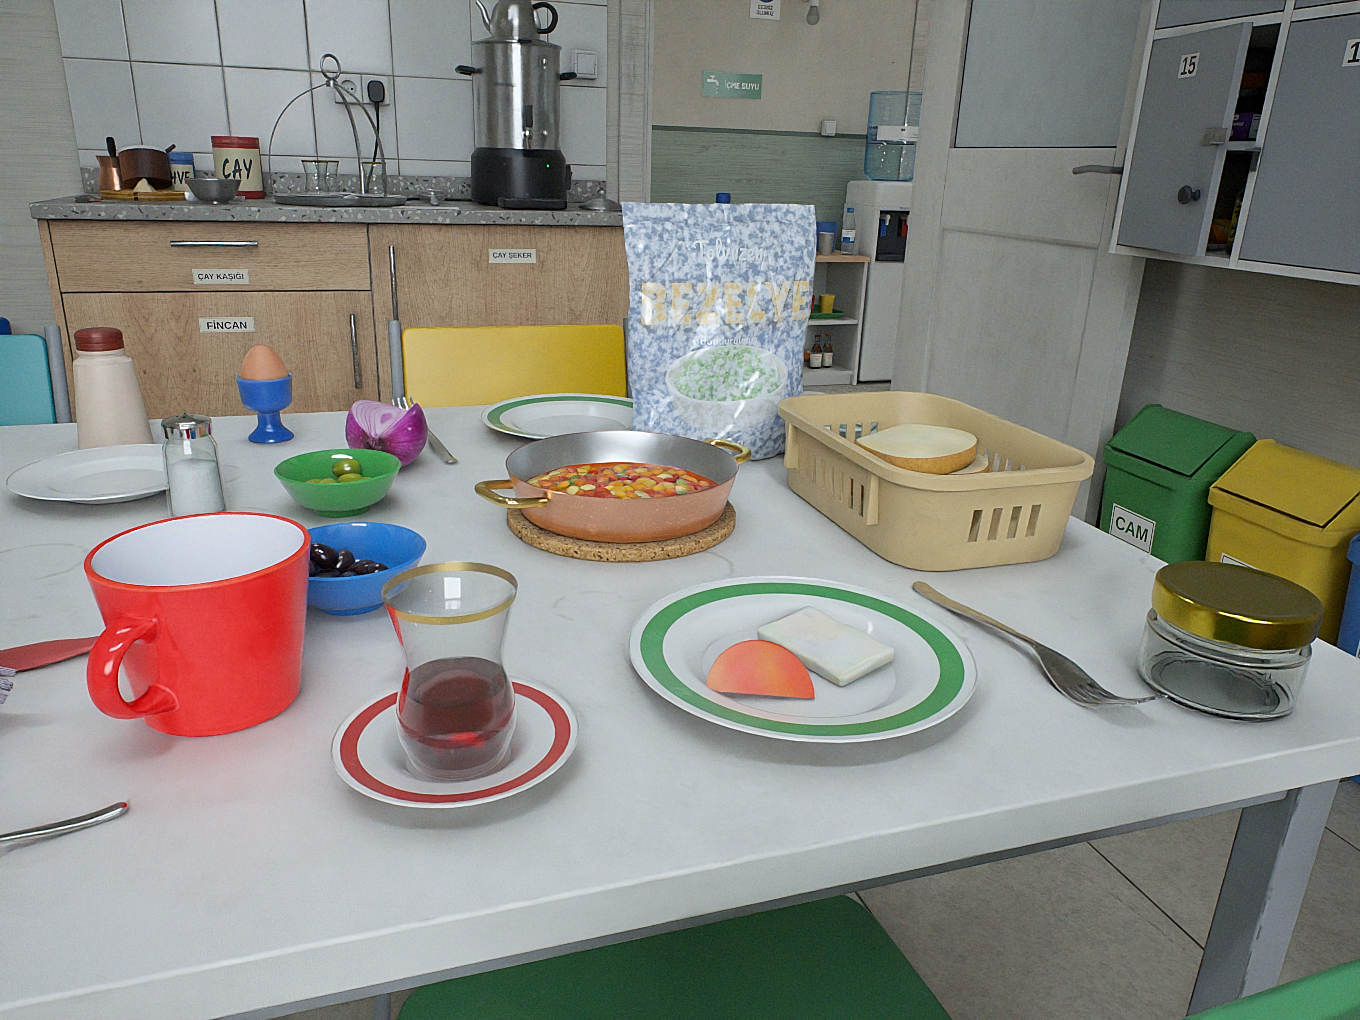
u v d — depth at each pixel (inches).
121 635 16.67
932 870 19.50
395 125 99.62
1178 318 94.32
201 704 18.11
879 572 27.13
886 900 56.83
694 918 17.96
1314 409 81.65
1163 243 76.32
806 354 196.15
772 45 180.10
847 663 20.95
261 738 18.56
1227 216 85.92
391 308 88.41
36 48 88.76
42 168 91.89
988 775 18.18
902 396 35.42
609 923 15.33
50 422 43.66
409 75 98.51
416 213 84.94
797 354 36.30
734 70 179.48
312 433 38.56
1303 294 81.79
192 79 92.93
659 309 33.59
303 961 13.83
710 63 177.74
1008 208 105.23
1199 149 71.79
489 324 91.59
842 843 16.33
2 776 17.20
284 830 16.08
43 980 13.06
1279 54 67.65
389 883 15.00
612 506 26.64
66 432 37.60
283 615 18.48
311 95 96.42
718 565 27.24
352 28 95.61
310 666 21.20
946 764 18.47
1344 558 71.35
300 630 19.30
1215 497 77.60
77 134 91.56
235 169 90.72
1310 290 81.17
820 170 190.89
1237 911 23.93
